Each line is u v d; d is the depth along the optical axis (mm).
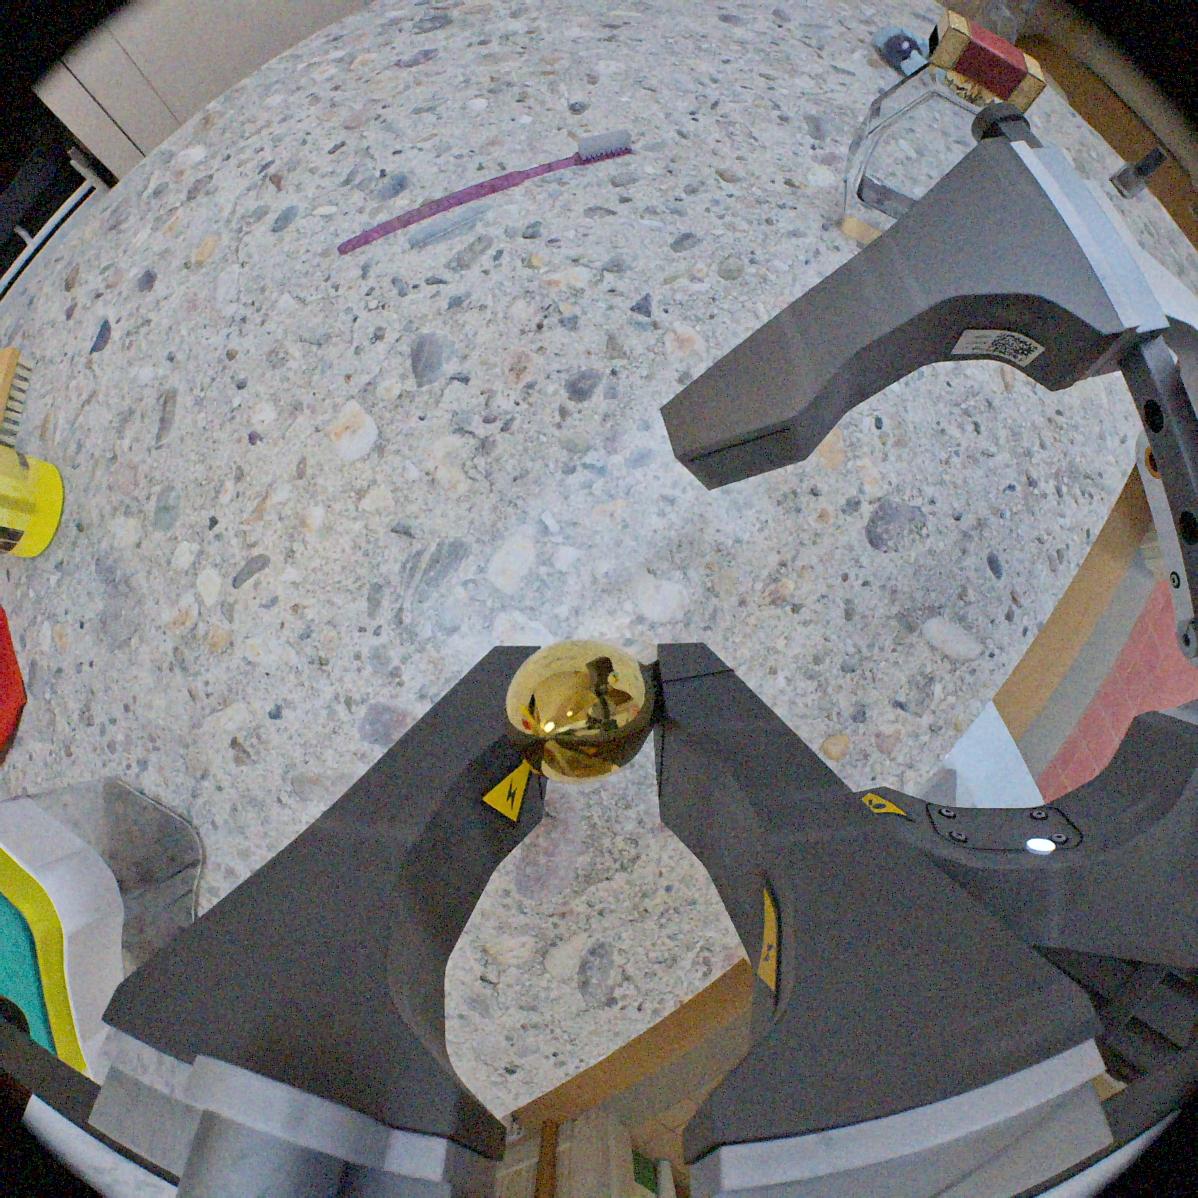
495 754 77
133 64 213
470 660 231
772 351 74
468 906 74
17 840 127
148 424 235
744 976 908
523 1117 881
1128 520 972
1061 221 52
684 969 224
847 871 53
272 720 228
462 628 231
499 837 82
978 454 239
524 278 241
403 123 247
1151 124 1079
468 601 232
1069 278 53
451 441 236
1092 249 51
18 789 221
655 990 223
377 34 254
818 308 70
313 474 234
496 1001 222
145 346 237
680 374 239
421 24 255
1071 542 238
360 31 254
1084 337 56
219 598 230
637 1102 884
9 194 242
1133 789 59
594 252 242
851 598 234
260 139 247
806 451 91
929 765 231
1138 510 975
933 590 235
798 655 233
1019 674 947
